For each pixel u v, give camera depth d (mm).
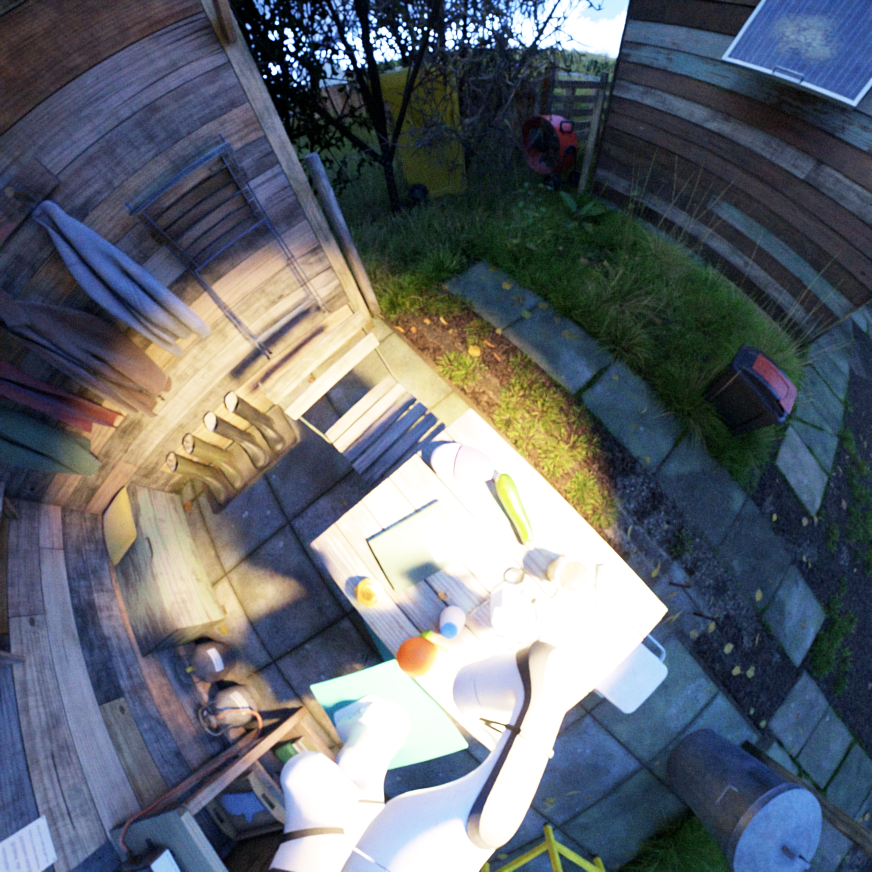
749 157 828
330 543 729
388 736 467
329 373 947
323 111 1092
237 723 885
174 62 283
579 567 605
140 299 657
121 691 618
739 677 820
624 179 1716
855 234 578
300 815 194
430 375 1678
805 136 510
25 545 583
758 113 611
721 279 1620
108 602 868
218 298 950
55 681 407
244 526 1491
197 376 1202
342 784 277
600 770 792
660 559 1173
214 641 1247
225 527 1501
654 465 1341
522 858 552
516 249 1879
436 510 712
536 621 472
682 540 1167
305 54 863
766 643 846
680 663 949
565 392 1548
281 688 1135
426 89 1390
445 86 1296
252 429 1709
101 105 249
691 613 1033
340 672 1162
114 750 415
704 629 985
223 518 1523
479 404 1583
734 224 1230
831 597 793
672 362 1521
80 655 562
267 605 1316
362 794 284
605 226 1906
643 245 1832
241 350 1300
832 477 1052
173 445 1344
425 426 1079
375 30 939
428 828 115
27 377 464
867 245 551
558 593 621
